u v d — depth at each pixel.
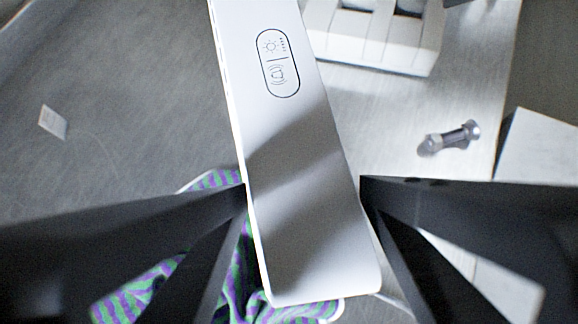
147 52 0.470
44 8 0.481
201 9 0.500
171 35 0.481
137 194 0.373
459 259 0.317
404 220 0.074
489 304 0.066
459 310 0.065
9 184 0.392
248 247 0.335
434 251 0.079
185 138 0.401
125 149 0.401
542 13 1.420
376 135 0.383
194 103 0.423
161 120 0.416
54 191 0.383
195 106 0.421
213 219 0.080
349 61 0.424
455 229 0.053
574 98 1.226
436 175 0.356
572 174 0.469
